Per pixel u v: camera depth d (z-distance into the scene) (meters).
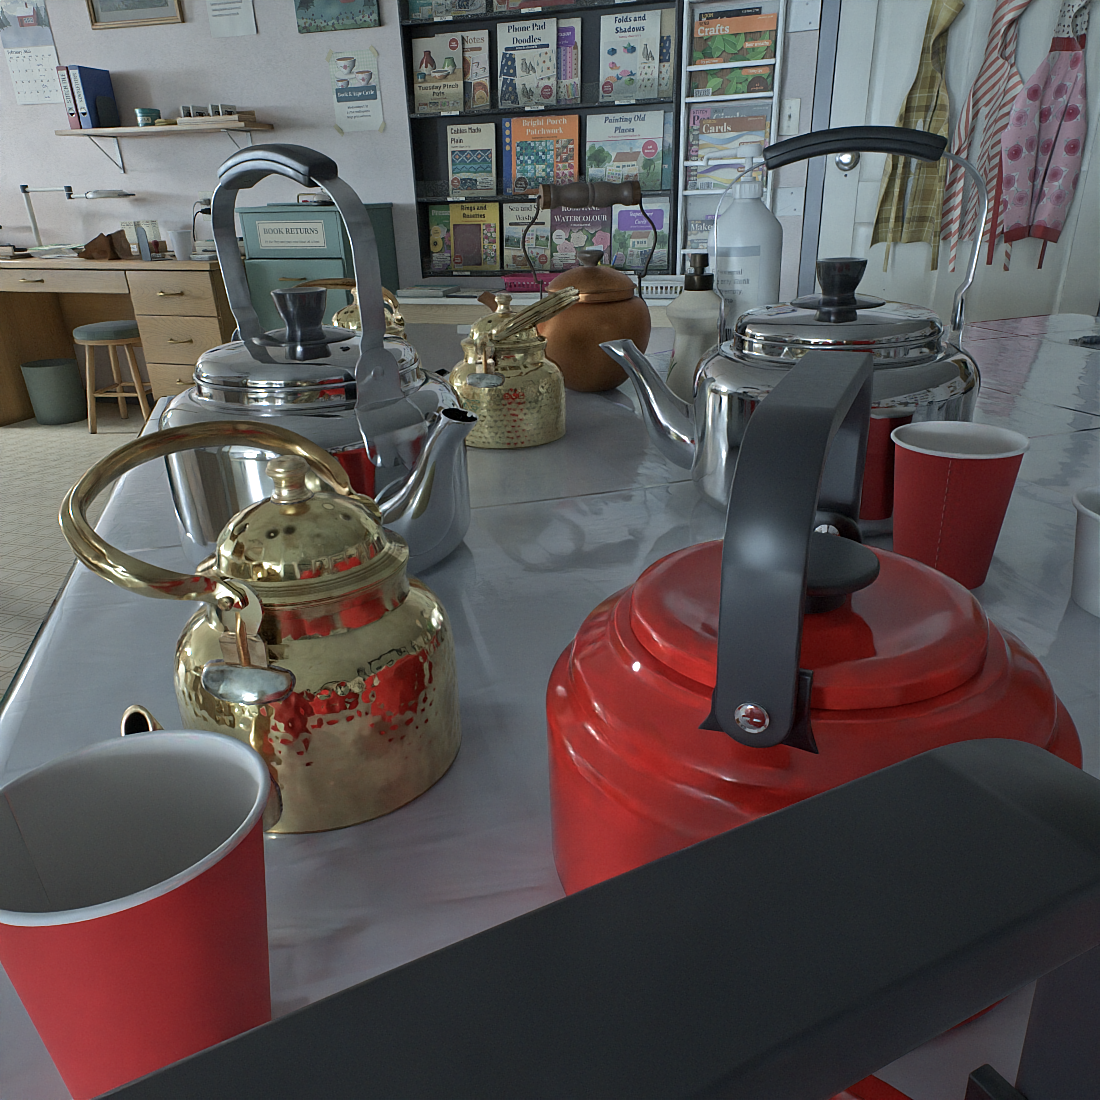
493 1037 0.069
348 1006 0.072
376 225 3.627
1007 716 0.272
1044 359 1.223
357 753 0.368
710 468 0.688
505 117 3.441
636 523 0.703
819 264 0.661
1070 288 3.066
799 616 0.234
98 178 4.144
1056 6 2.807
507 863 0.357
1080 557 0.537
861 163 3.123
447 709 0.405
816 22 3.004
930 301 3.218
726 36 3.078
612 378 1.109
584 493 0.775
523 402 0.894
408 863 0.359
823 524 0.371
